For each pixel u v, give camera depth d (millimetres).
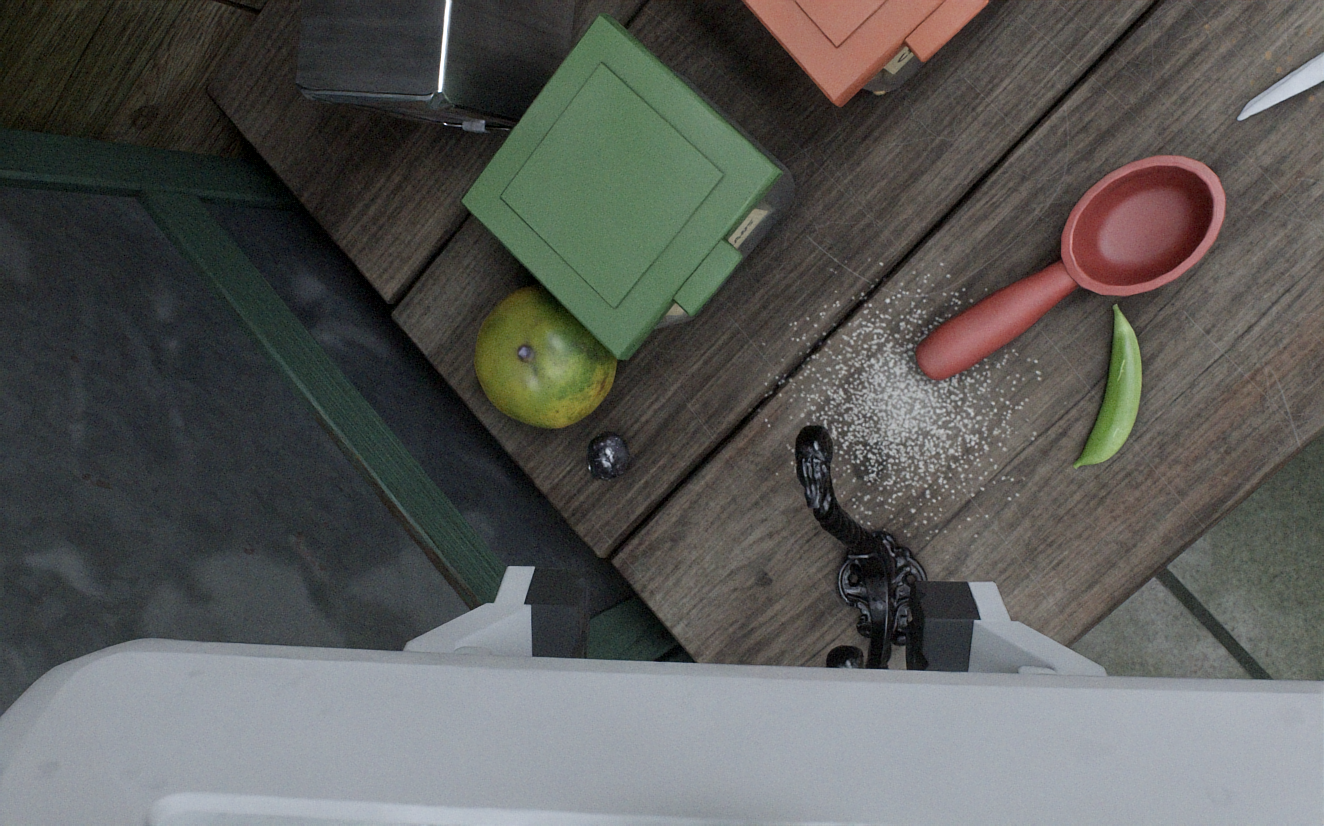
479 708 175
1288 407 619
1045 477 667
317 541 697
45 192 757
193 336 757
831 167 698
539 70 721
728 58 715
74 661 182
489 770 162
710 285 636
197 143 950
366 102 666
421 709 175
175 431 681
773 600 730
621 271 651
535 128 665
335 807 156
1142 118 635
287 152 835
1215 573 1440
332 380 813
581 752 166
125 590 573
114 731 167
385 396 861
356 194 817
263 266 875
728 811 155
